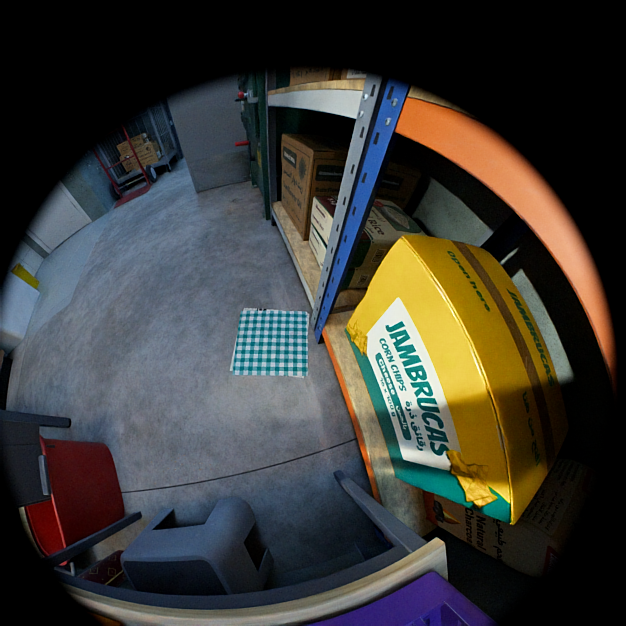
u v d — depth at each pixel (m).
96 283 0.599
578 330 0.142
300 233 0.549
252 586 0.266
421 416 0.259
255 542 0.425
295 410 0.532
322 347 0.586
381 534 0.440
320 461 0.502
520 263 0.229
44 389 0.437
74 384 0.471
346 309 0.516
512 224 0.191
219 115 0.388
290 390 0.545
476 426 0.160
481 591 0.137
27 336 0.477
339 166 0.304
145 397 0.499
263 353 0.563
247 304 0.606
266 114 0.253
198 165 0.643
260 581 0.300
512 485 0.112
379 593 0.100
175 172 0.992
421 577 0.097
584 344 0.134
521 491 0.111
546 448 0.126
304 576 0.374
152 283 0.609
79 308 0.556
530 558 0.085
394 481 0.388
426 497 0.356
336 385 0.560
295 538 0.438
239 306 0.602
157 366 0.527
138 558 0.206
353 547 0.438
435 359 0.205
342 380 0.460
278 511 0.457
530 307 0.246
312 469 0.495
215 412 0.511
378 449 0.405
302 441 0.512
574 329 0.151
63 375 0.470
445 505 0.287
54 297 0.562
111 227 0.734
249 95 0.187
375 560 0.140
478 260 0.197
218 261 0.652
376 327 0.317
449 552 0.276
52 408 0.427
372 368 0.380
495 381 0.139
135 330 0.552
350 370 0.447
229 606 0.105
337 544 0.439
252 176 0.795
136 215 0.764
